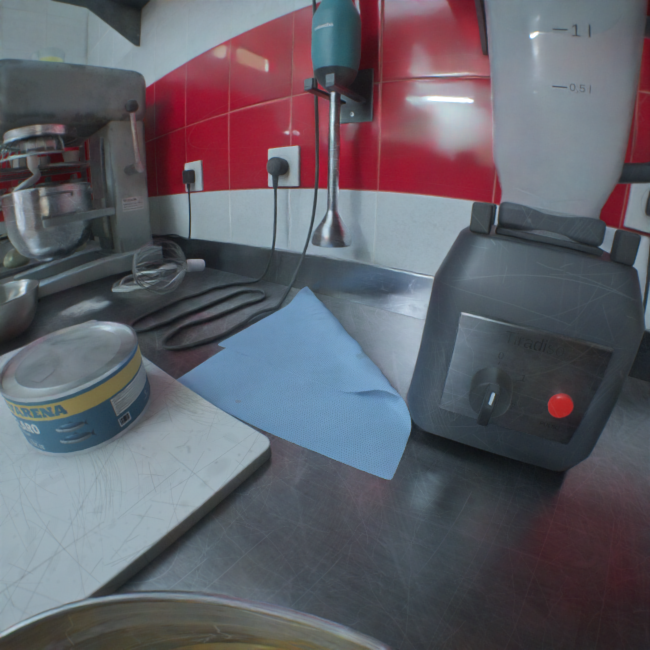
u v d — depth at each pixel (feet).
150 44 2.334
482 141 1.282
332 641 0.220
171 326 1.596
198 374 1.190
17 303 1.253
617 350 0.526
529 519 0.596
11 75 1.254
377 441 0.894
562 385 0.609
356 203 1.799
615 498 0.588
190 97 2.260
